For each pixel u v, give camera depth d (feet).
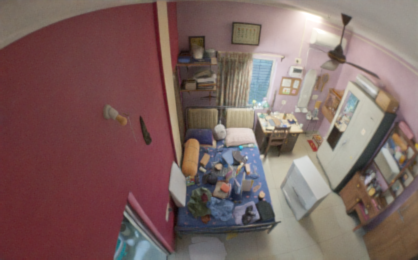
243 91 10.725
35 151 0.978
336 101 9.705
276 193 9.620
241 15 8.108
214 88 10.056
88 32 1.664
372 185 6.462
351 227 7.102
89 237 1.622
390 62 5.112
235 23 8.279
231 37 8.873
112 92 2.519
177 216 7.492
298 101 11.462
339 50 3.612
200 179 8.764
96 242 1.746
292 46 9.089
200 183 8.581
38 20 0.786
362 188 6.753
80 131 1.714
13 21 0.501
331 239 6.911
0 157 0.566
